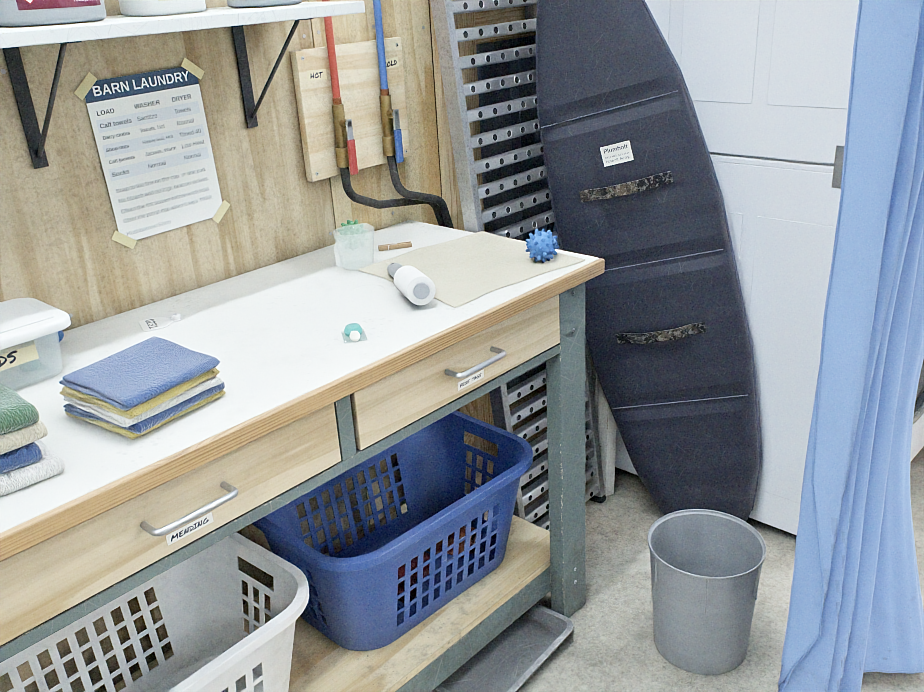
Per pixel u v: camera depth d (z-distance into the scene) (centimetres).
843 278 136.6
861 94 126.7
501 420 215.3
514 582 195.9
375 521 209.7
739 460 223.1
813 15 184.1
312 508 211.8
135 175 159.5
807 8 184.4
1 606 104.1
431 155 213.7
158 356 127.3
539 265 174.9
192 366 123.7
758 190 204.5
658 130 199.2
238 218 177.8
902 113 125.2
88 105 150.7
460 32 189.2
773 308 211.6
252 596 169.8
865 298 136.1
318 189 190.9
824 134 190.5
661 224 207.2
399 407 146.7
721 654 187.1
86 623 161.6
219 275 177.6
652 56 193.6
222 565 174.4
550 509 196.6
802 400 214.5
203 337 150.2
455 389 156.4
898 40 122.1
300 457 133.0
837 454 146.8
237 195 176.4
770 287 210.3
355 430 141.4
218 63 166.8
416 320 152.1
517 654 197.7
